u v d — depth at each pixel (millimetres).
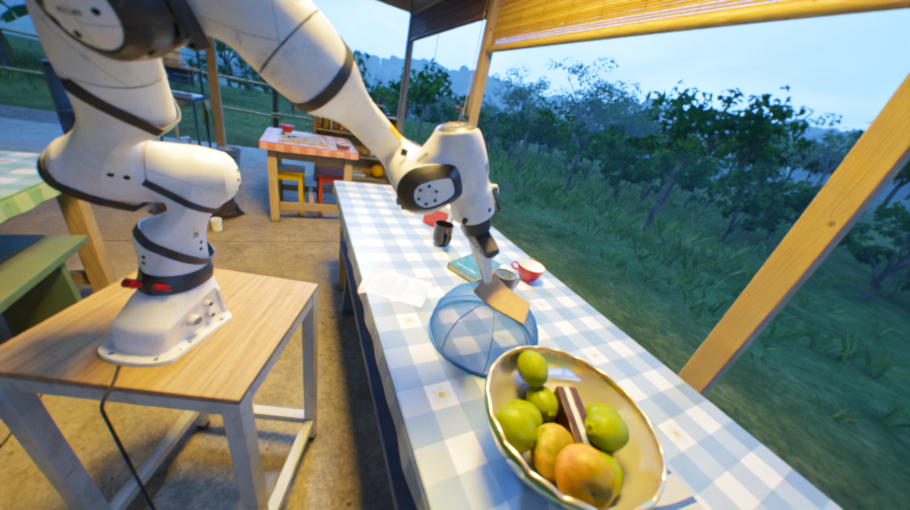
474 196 526
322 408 1288
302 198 2949
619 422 465
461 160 481
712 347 1044
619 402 562
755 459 633
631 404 544
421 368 668
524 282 1145
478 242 589
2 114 3890
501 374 586
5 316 1193
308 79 348
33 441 564
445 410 587
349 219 1330
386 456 773
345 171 2812
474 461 511
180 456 1024
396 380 625
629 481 461
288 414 1103
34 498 850
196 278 601
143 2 268
